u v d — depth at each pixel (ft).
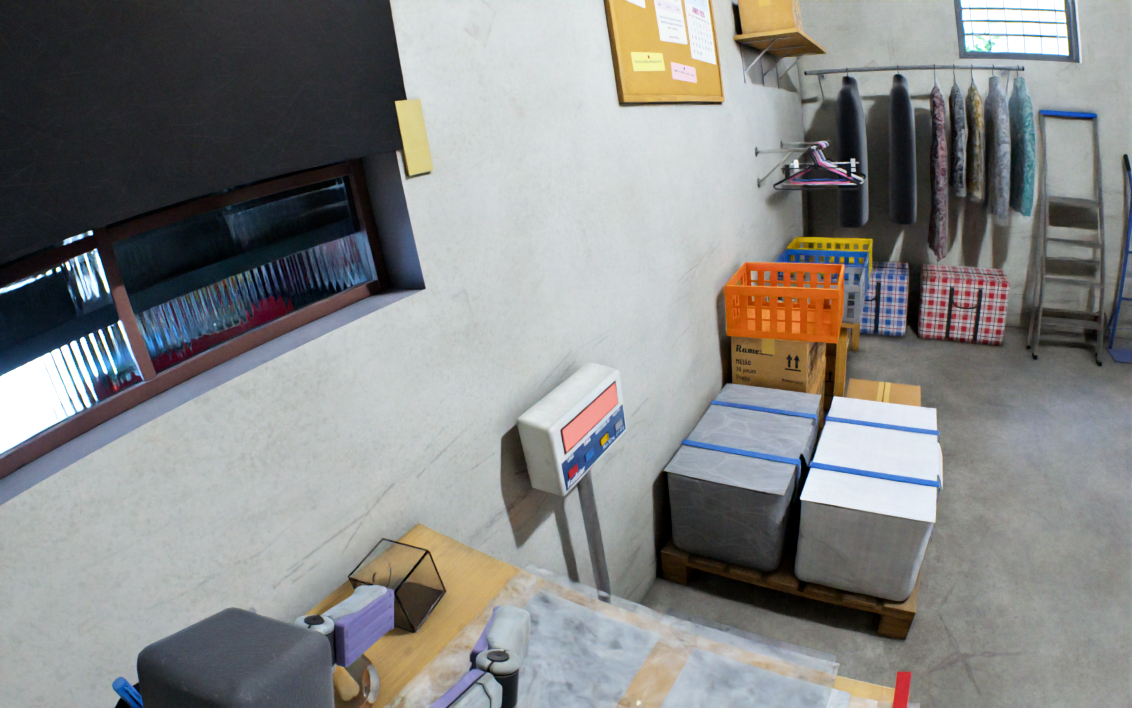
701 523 4.888
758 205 7.439
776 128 8.257
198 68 1.495
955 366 8.285
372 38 2.091
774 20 5.900
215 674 0.178
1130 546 3.769
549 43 3.154
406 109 2.309
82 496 1.302
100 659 1.286
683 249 5.174
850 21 8.863
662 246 4.763
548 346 3.461
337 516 2.223
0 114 0.952
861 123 8.269
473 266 2.830
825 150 10.305
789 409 5.494
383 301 2.480
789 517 4.721
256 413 1.880
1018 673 3.197
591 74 3.582
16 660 1.014
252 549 1.868
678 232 5.041
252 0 1.600
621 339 4.268
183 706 0.168
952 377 7.976
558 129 3.329
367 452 2.351
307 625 0.425
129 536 1.441
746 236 6.993
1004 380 7.498
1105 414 5.881
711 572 4.993
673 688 1.502
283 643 0.223
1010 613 3.783
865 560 3.998
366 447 2.345
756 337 5.969
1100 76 6.334
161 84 1.394
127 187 1.367
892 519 3.727
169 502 1.579
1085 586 3.645
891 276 9.451
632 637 1.576
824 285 6.269
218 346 1.999
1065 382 6.945
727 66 6.032
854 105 7.956
